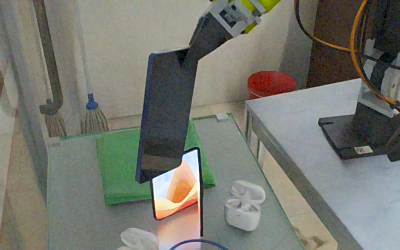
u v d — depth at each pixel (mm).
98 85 2740
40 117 1157
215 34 501
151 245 667
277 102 1040
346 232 741
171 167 599
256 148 1095
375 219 751
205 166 858
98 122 2601
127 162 880
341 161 871
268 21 2771
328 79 2780
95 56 2632
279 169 2483
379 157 880
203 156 883
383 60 817
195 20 2655
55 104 1205
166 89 528
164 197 751
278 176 2438
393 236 721
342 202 784
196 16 2643
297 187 884
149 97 511
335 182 824
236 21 502
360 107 910
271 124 971
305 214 2215
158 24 2615
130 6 2516
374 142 894
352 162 869
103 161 885
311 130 952
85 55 2451
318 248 2046
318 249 2041
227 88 2972
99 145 925
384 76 812
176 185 753
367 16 785
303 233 2118
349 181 826
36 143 1163
